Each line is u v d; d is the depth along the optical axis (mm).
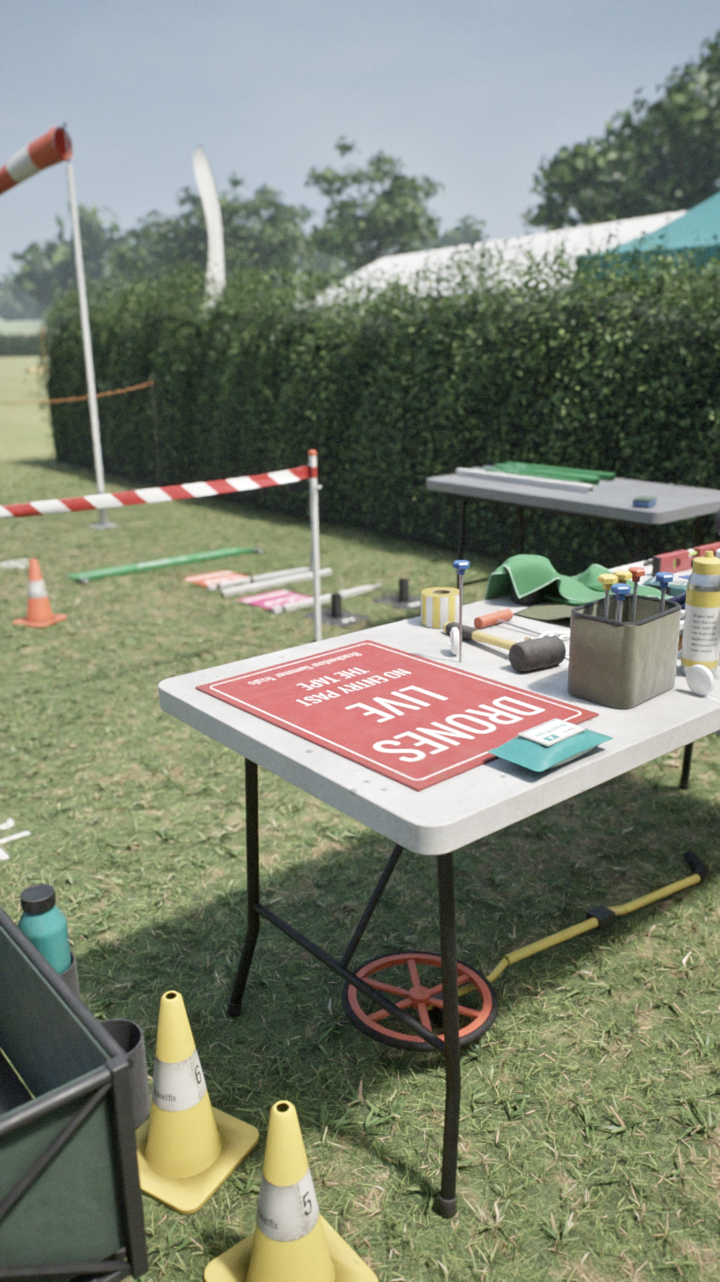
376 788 1387
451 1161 1565
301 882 2547
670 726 1590
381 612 5027
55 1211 1152
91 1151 1166
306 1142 1724
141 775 3185
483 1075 1861
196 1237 1545
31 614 4888
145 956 2250
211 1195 1616
